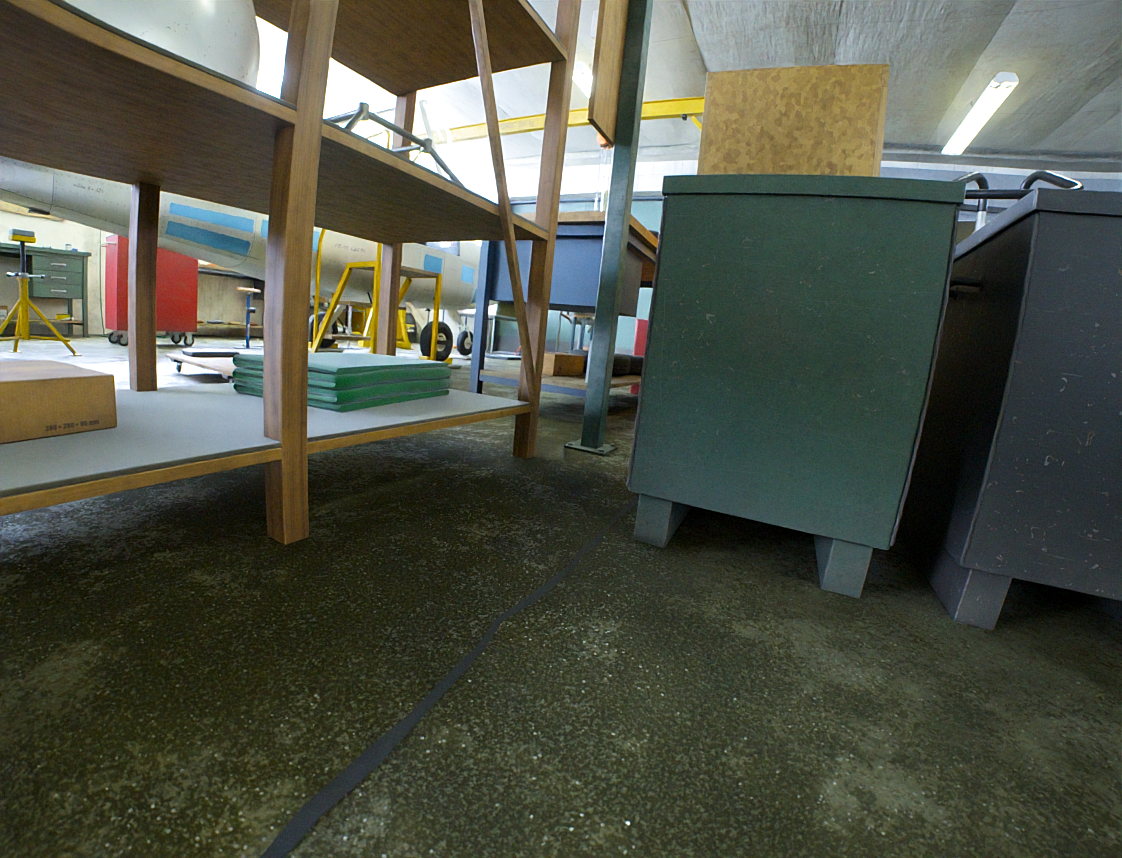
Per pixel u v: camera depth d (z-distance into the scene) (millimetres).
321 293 3729
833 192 626
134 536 624
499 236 1234
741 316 713
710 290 729
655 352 781
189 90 456
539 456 1383
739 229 697
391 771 339
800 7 3163
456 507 917
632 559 771
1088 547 531
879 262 616
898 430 632
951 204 564
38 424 510
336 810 298
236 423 724
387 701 412
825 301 656
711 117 1612
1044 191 506
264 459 627
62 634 401
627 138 1349
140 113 506
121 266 3372
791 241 666
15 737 287
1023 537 569
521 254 2008
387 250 1486
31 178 1842
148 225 846
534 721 412
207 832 259
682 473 786
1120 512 510
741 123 1570
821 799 340
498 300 2104
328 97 5453
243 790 296
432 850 281
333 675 434
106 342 3787
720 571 754
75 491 419
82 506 683
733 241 703
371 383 972
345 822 290
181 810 269
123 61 385
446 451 1327
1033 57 3066
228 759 319
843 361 655
